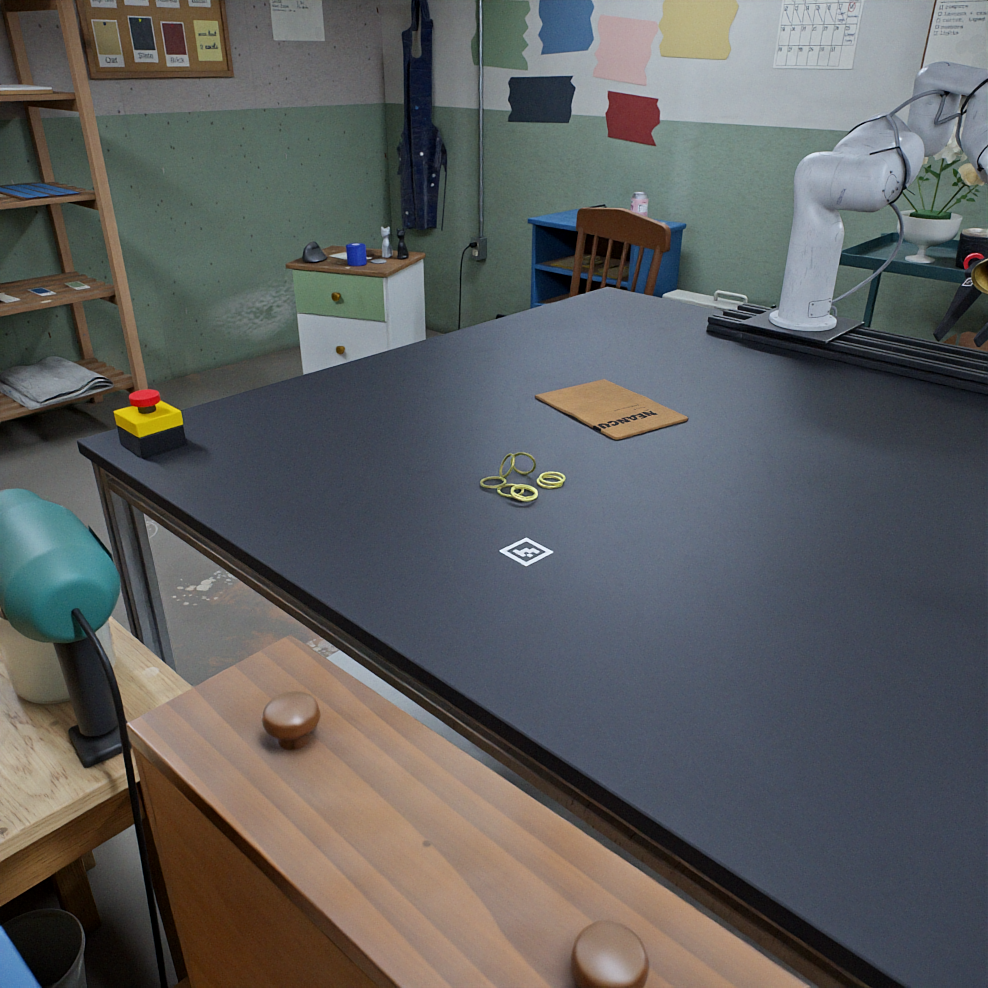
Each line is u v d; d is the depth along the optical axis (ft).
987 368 4.864
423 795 1.775
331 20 13.051
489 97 12.728
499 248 13.584
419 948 1.474
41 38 10.342
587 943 1.379
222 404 4.563
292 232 13.705
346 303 10.559
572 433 4.238
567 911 1.538
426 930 1.504
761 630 2.800
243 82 12.342
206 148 12.245
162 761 1.868
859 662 2.656
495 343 5.539
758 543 3.296
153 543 8.674
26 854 2.532
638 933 1.501
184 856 2.002
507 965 1.447
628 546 3.271
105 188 9.849
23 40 10.103
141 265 12.085
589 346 5.490
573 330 5.804
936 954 1.801
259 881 1.705
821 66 9.474
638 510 3.529
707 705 2.478
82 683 2.492
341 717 1.981
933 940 1.829
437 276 14.768
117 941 4.813
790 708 2.468
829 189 5.028
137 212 11.815
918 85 5.309
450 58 12.986
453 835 1.685
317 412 4.469
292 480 3.761
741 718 2.430
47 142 10.735
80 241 11.388
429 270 14.854
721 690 2.536
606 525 3.416
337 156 13.876
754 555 3.217
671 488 3.708
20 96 9.070
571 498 3.621
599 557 3.199
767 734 2.374
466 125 13.208
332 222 14.202
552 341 5.582
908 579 3.076
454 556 3.201
